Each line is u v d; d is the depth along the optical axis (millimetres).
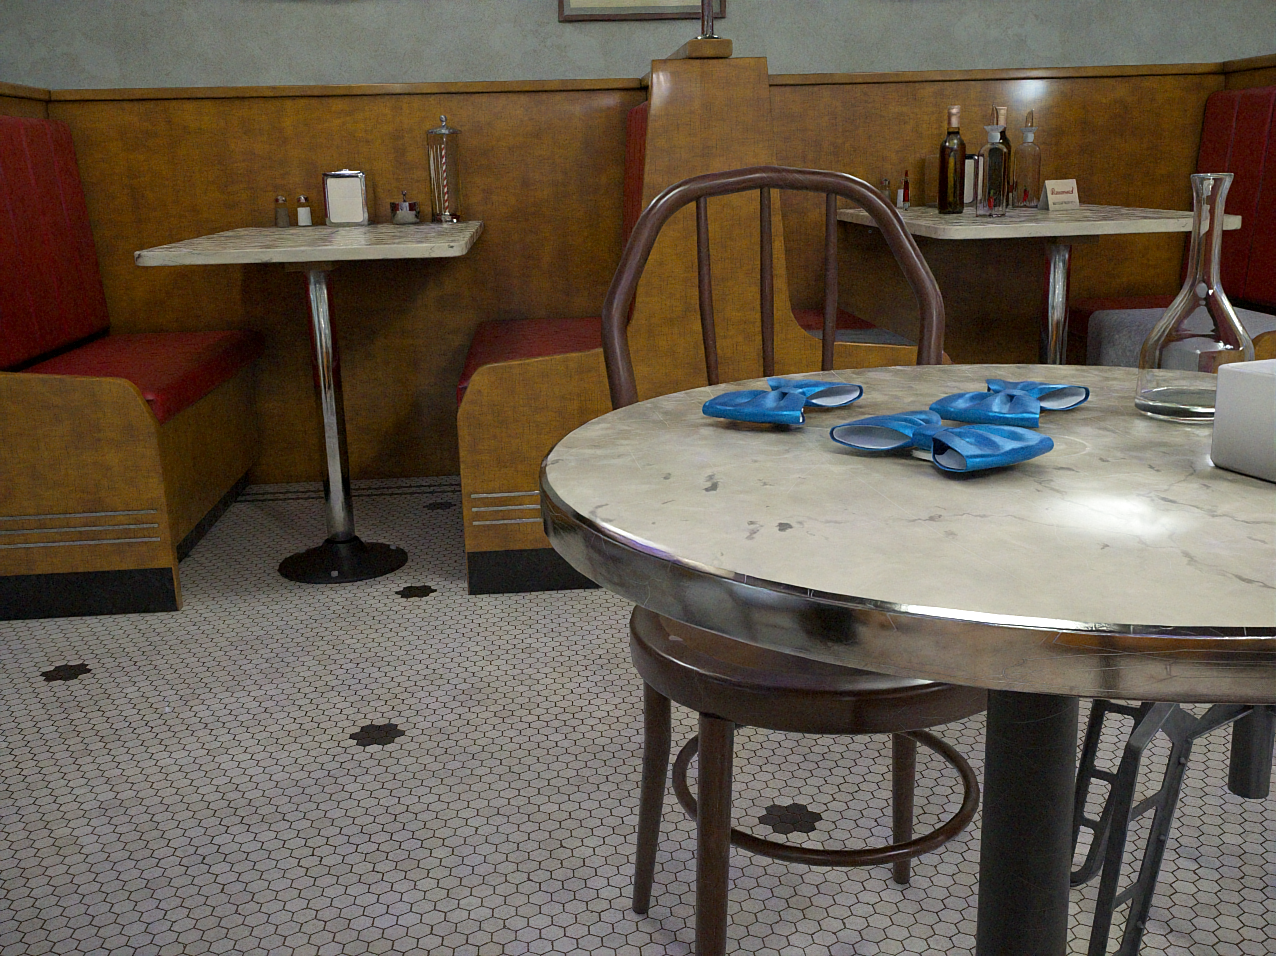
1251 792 1329
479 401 2634
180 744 2068
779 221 2596
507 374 2625
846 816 1784
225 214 3557
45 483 2600
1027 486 653
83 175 3500
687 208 2574
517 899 1606
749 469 704
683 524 602
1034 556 541
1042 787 771
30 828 1818
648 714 1446
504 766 1959
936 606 489
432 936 1535
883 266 3751
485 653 2412
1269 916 1532
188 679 2330
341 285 3631
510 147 3578
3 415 2559
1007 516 601
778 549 560
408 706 2186
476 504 2688
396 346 3687
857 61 3618
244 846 1751
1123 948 1292
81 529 2627
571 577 2744
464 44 3517
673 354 2645
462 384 2674
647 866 1534
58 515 2616
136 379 2795
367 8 3474
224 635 2545
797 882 1626
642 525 603
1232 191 3552
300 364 3676
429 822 1800
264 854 1729
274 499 3579
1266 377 639
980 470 688
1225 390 665
